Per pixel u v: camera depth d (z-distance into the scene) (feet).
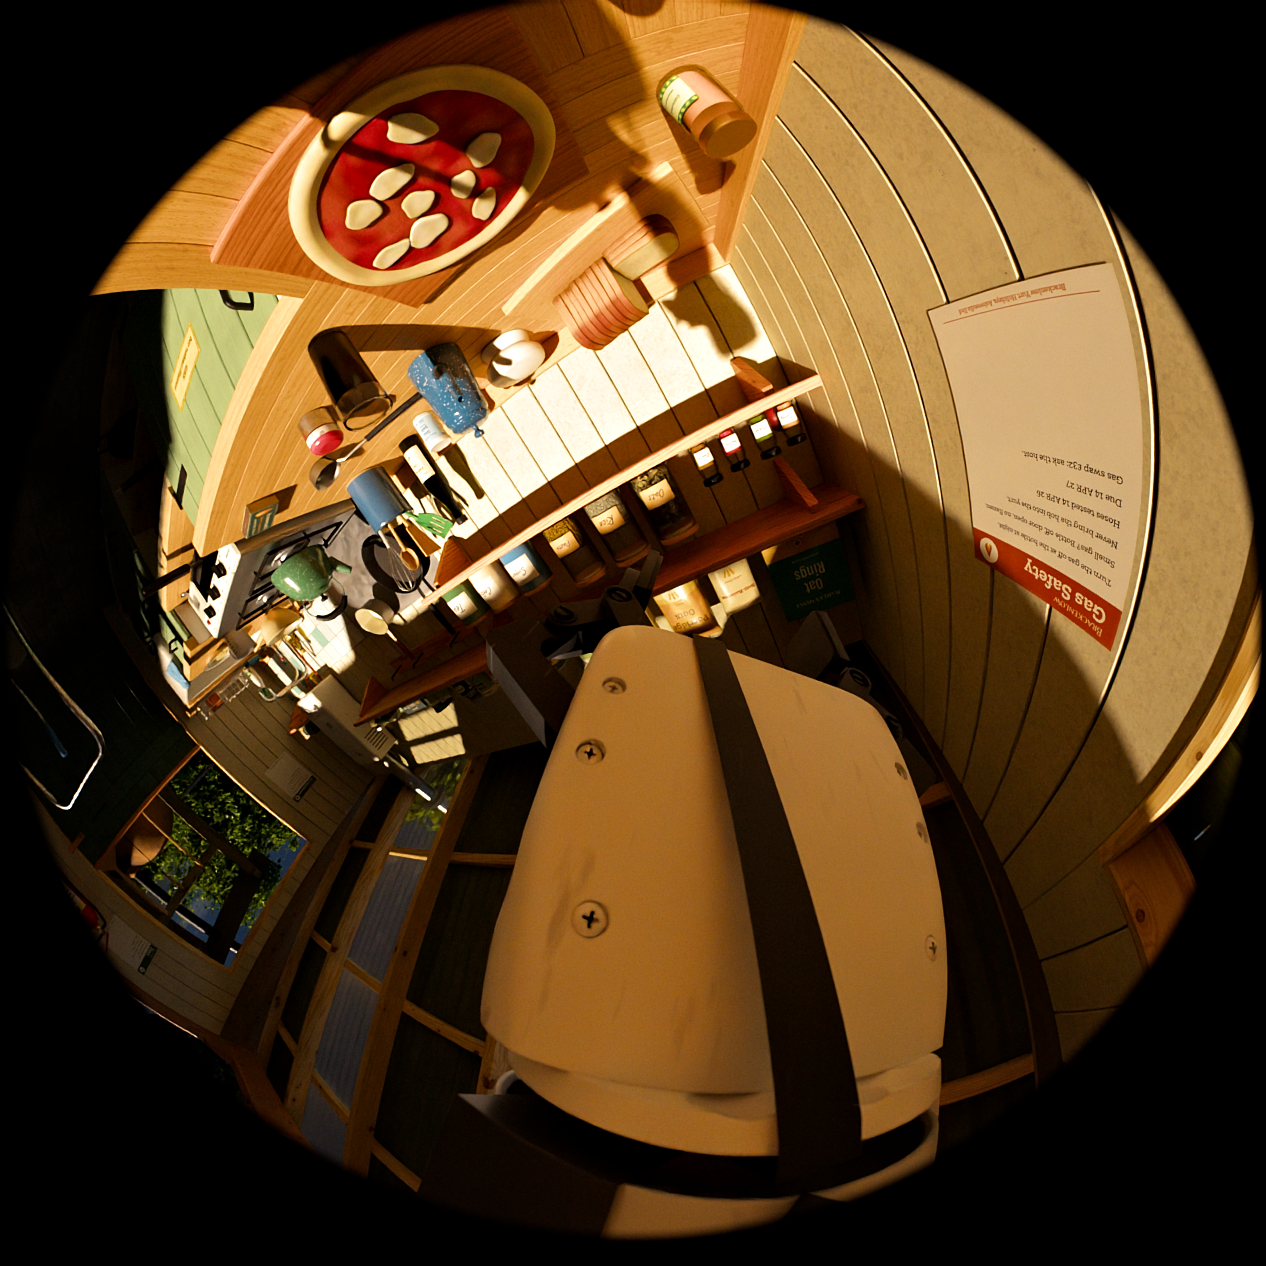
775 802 0.166
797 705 0.271
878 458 1.534
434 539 3.281
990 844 1.298
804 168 0.623
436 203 0.590
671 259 1.770
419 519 2.822
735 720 0.223
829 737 0.246
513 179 0.636
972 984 1.022
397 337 1.212
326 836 5.232
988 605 1.063
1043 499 0.606
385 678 4.648
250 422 0.943
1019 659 0.928
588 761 0.194
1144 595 0.332
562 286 1.499
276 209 0.280
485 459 2.796
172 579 1.522
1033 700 0.872
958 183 0.259
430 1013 2.415
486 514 3.076
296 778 5.221
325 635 4.344
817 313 1.299
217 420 0.936
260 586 2.374
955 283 0.509
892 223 0.539
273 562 2.207
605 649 0.282
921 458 1.162
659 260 1.463
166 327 0.605
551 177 0.707
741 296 1.918
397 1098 1.370
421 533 2.620
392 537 3.008
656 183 0.900
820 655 0.440
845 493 2.129
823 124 0.388
